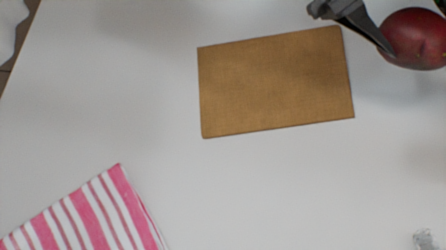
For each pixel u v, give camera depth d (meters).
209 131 0.979
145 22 1.090
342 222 0.887
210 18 1.067
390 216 0.877
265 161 0.946
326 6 0.700
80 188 0.966
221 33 1.051
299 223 0.898
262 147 0.956
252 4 1.062
